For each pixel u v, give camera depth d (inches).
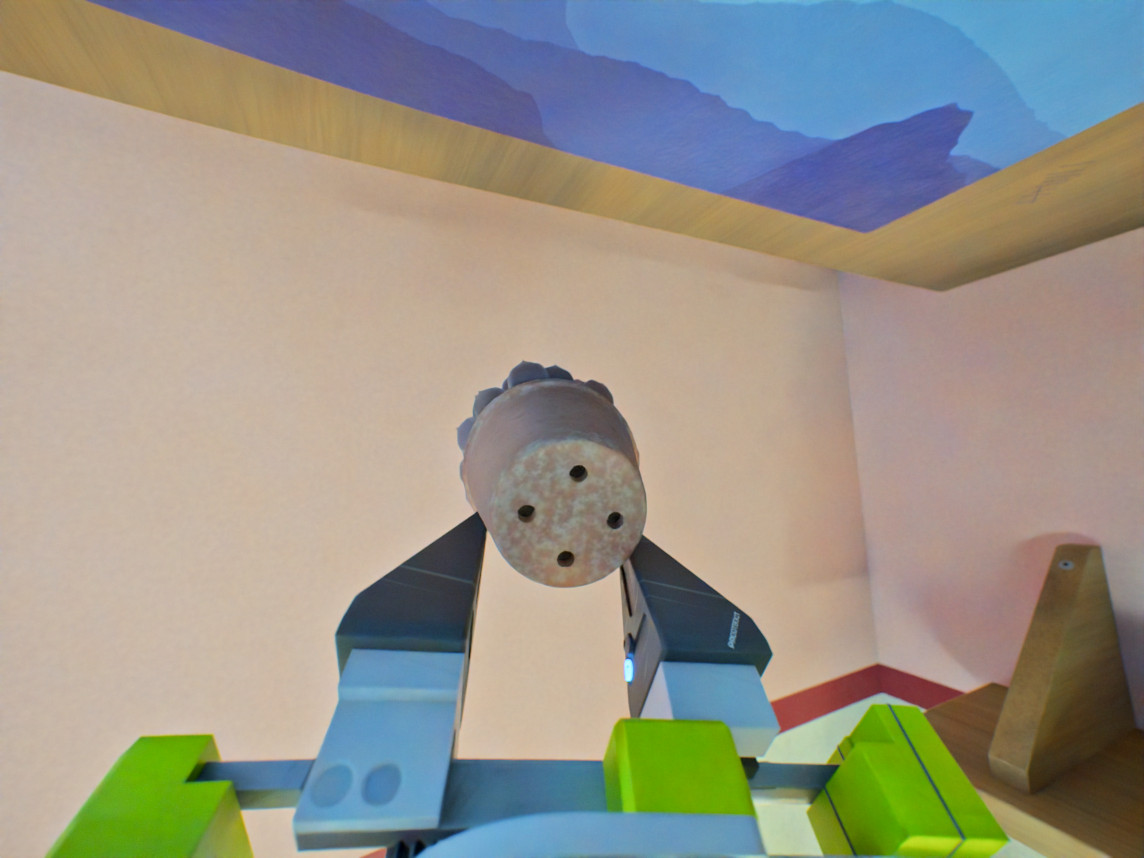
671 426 16.58
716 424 17.51
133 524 10.05
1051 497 15.42
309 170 12.24
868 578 20.48
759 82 7.55
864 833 3.83
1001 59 7.51
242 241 11.42
